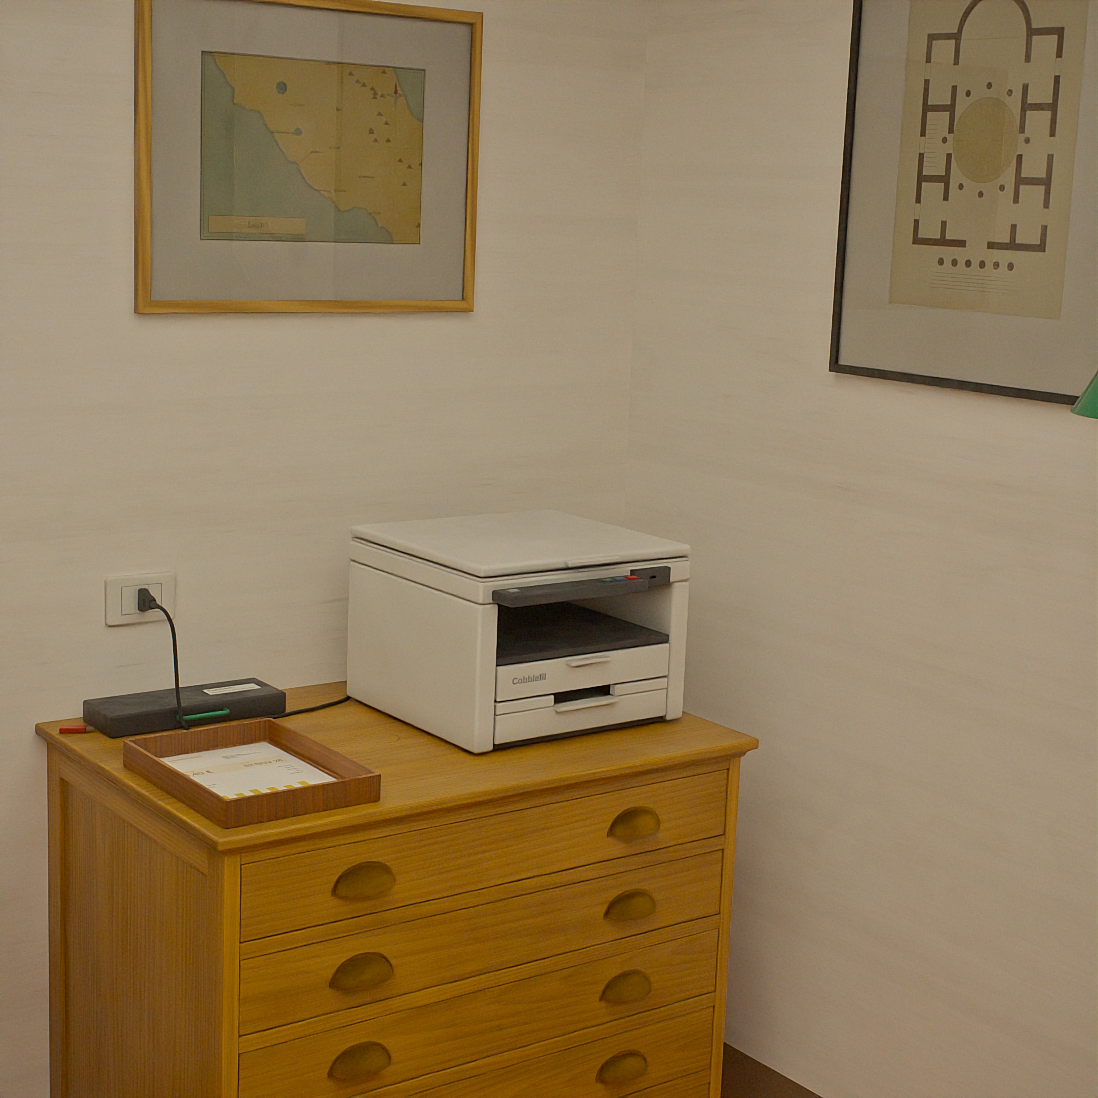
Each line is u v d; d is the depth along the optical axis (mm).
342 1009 2635
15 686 2901
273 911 2539
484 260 3285
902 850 3060
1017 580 2830
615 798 2874
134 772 2700
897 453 3004
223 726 2815
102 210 2856
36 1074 3034
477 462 3348
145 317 2926
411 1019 2711
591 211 3405
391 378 3212
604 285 3451
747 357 3265
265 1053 2570
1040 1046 2862
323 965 2603
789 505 3210
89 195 2839
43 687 2929
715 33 3268
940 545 2946
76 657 2953
